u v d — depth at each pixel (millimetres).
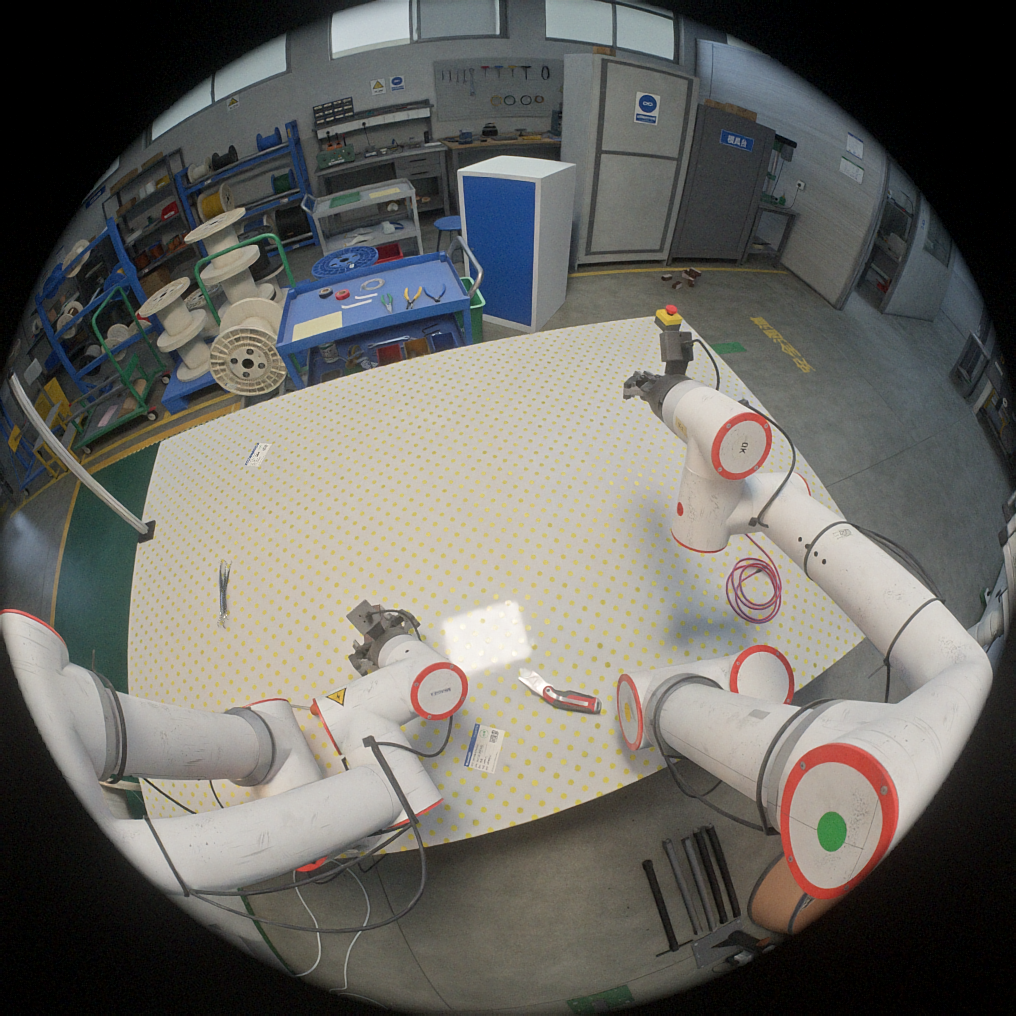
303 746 493
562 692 665
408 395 1092
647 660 708
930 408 2250
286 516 888
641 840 1047
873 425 2076
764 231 3389
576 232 2696
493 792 590
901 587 244
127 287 1773
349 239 2457
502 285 2247
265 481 945
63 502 1840
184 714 321
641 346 1208
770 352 2425
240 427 1055
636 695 492
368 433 1019
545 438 998
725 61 2100
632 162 2205
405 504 901
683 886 904
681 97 1724
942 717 106
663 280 2904
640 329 1261
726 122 1892
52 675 148
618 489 914
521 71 2725
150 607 751
